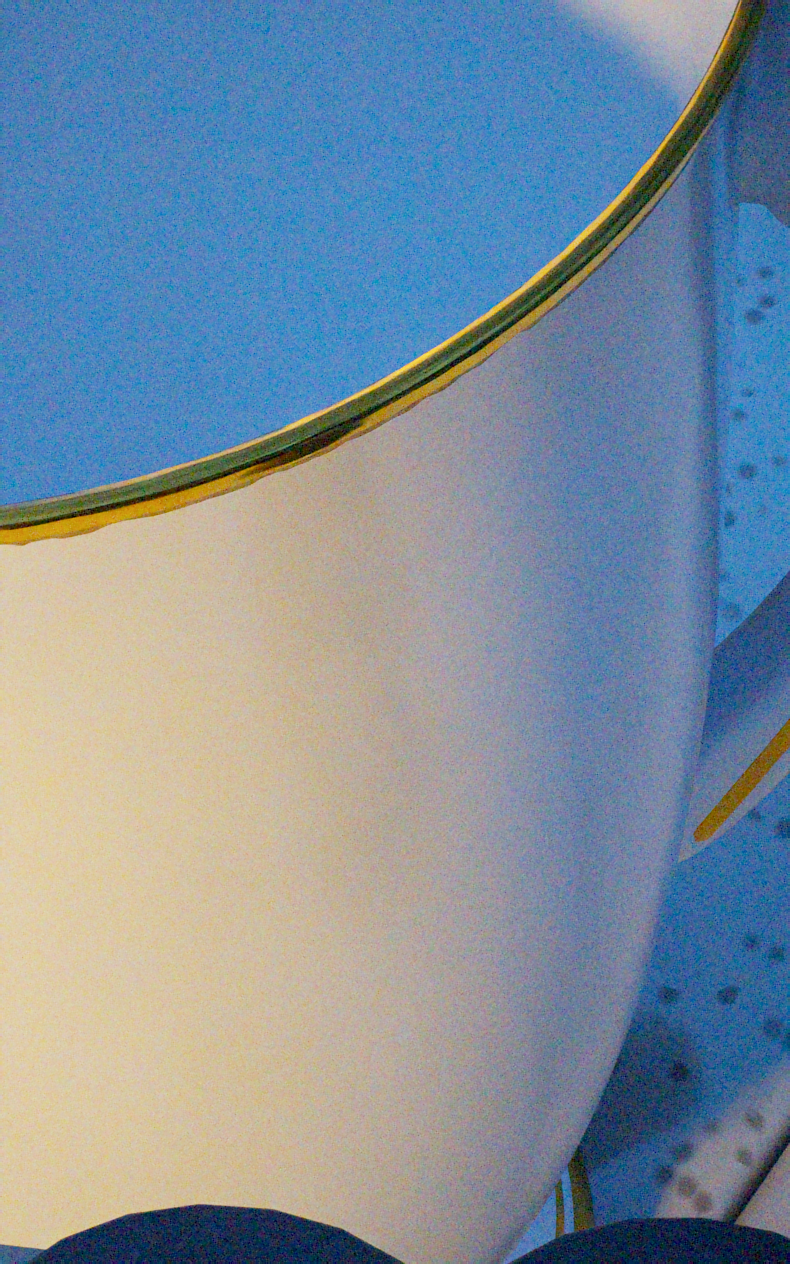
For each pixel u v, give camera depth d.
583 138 0.214
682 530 0.184
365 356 0.239
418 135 0.228
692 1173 0.253
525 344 0.157
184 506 0.152
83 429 0.246
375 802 0.172
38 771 0.164
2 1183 0.186
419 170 0.229
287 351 0.242
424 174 0.229
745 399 0.301
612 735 0.184
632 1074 0.259
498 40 0.218
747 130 0.197
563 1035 0.196
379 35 0.225
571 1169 0.250
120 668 0.160
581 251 0.157
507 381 0.158
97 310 0.242
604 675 0.180
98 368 0.244
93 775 0.164
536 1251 0.112
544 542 0.169
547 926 0.187
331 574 0.160
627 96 0.207
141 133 0.235
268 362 0.243
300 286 0.239
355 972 0.179
